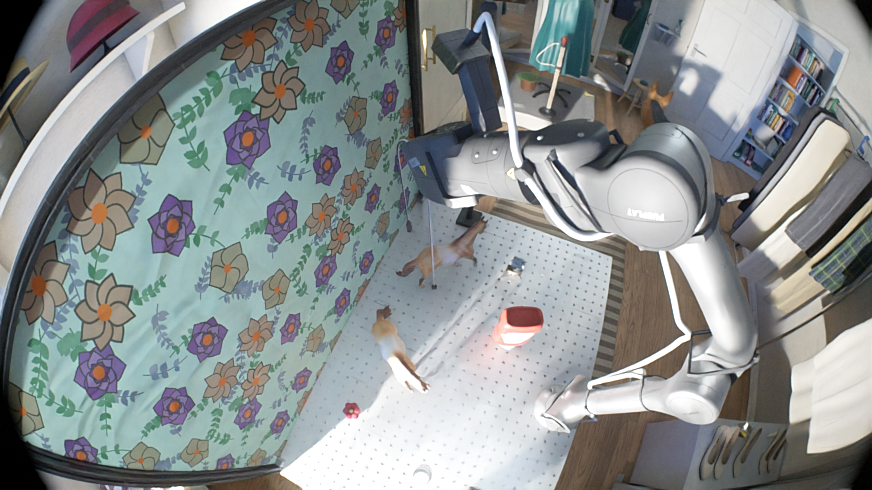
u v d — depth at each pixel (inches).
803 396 15.94
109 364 5.45
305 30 11.10
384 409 23.54
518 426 22.79
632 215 6.20
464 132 12.01
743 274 51.58
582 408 17.19
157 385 8.07
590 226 8.14
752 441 24.28
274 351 17.46
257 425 16.46
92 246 4.78
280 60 10.72
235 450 13.95
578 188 7.59
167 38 19.47
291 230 16.35
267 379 17.13
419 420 23.13
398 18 17.54
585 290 29.85
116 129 4.44
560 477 41.80
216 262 11.32
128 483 4.18
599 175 6.65
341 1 12.07
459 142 11.93
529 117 88.49
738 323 5.60
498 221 34.41
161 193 7.53
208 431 11.46
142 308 7.38
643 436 44.36
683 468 27.91
